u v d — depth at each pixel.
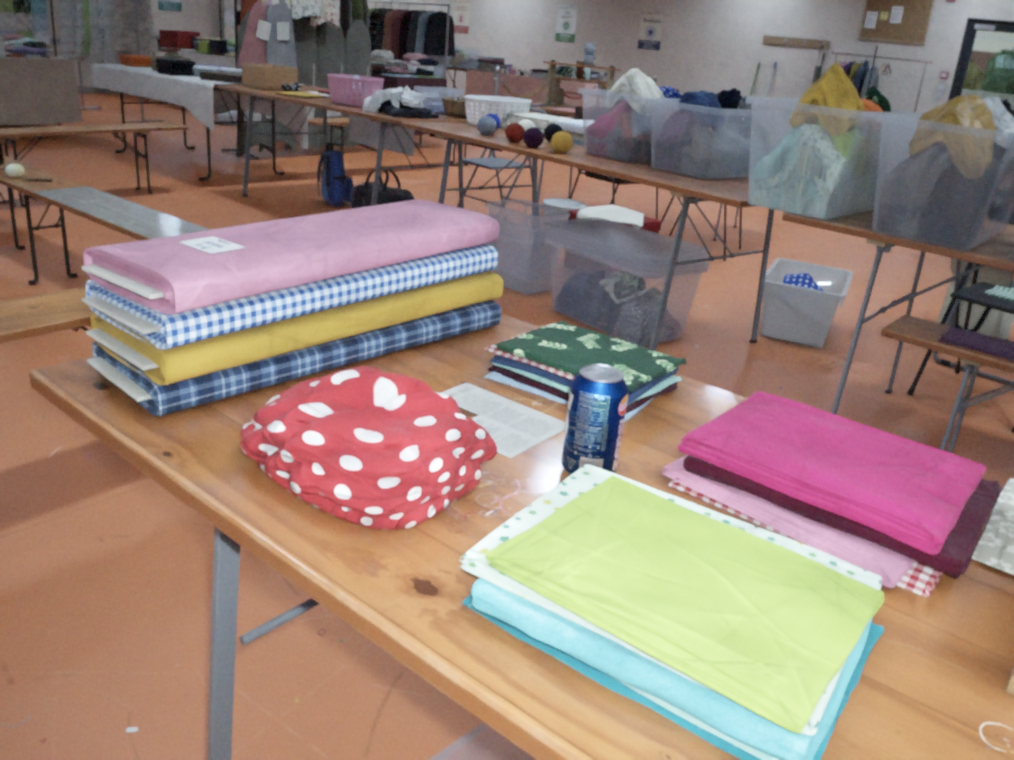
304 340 1.048
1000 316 4.031
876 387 3.381
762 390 3.240
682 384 1.187
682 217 3.128
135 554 1.923
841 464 0.865
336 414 0.822
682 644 0.577
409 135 5.083
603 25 13.526
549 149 3.708
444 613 0.672
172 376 0.917
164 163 6.978
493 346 1.157
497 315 1.333
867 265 5.550
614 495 0.764
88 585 1.802
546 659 0.632
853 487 0.820
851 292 4.819
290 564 0.721
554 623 0.620
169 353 0.914
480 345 1.266
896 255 5.961
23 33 11.252
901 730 0.588
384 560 0.733
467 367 1.178
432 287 1.229
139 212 3.161
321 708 1.538
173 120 9.896
